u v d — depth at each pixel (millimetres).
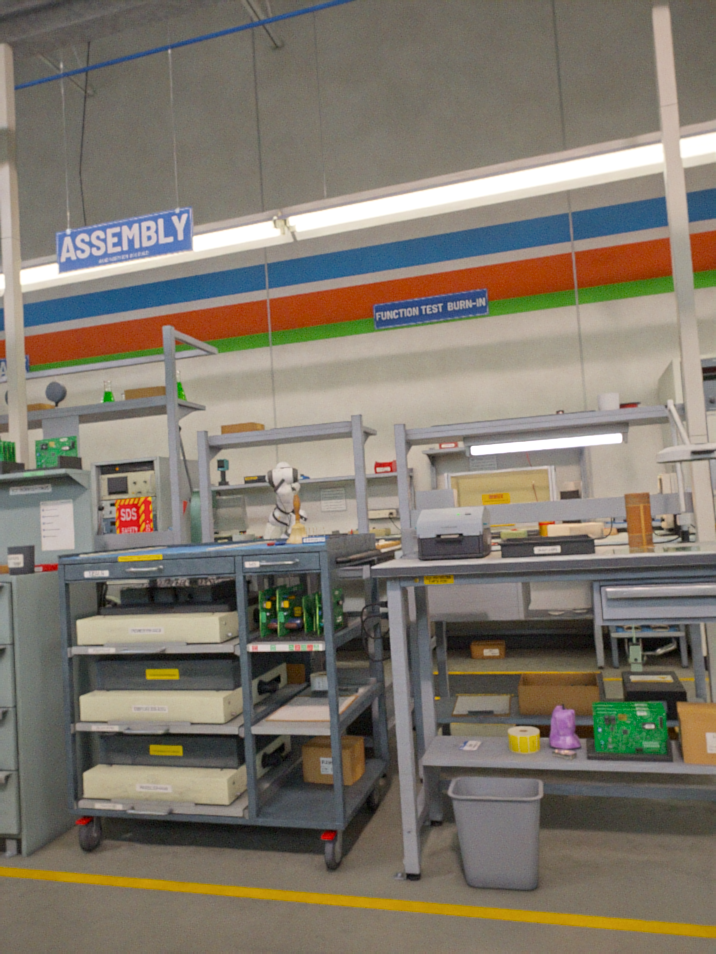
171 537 3219
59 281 4927
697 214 5237
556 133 5529
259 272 6165
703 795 2246
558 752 2186
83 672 2776
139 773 2404
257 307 6159
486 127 5677
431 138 5795
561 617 4933
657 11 2621
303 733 2219
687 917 1840
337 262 5976
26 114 6878
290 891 2094
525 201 5576
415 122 5835
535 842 2008
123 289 6524
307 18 6122
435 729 2482
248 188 6220
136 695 2419
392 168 5875
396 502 5776
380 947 1796
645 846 2230
